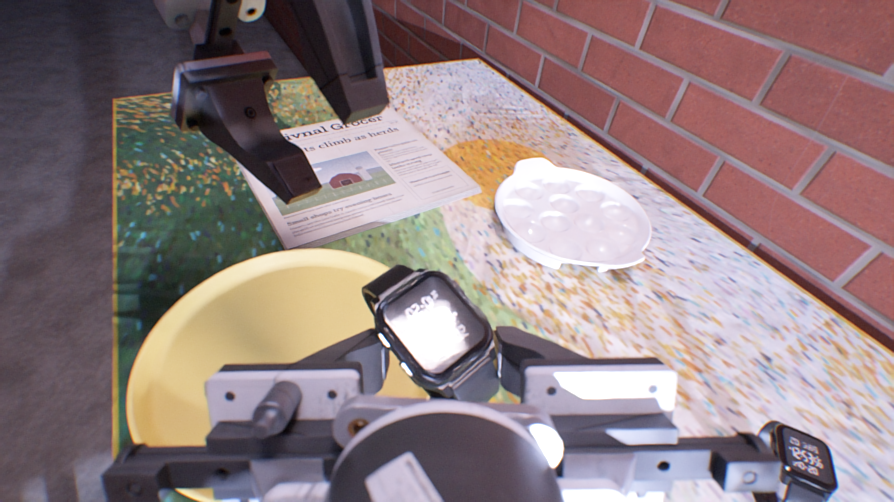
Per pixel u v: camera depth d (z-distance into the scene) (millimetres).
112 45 2771
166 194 573
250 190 594
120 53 2693
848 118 499
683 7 623
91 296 1366
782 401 424
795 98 537
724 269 557
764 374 445
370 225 555
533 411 106
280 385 117
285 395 113
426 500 68
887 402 433
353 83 145
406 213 578
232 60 206
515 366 172
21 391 1132
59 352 1220
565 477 107
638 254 510
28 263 1440
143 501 111
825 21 492
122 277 468
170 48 2812
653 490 120
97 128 2062
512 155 718
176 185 589
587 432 116
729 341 473
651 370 122
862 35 468
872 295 527
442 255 533
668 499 350
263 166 206
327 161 644
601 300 501
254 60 213
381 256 523
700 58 622
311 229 533
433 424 89
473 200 619
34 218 1594
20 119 2063
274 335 418
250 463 114
